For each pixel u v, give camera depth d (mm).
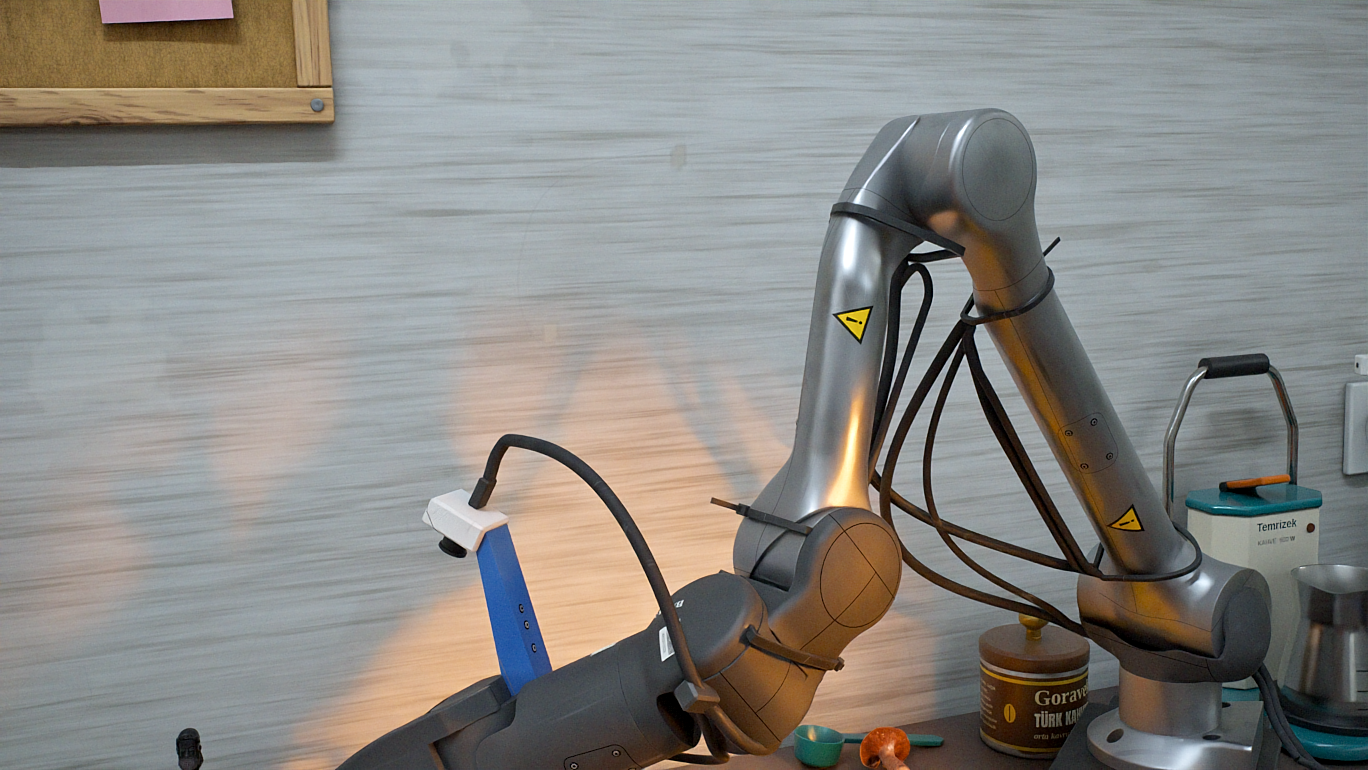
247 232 863
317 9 848
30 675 848
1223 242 1137
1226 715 888
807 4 980
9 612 840
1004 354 778
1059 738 995
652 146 951
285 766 911
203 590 879
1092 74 1072
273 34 846
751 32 967
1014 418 1084
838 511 677
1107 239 1095
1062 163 1072
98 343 840
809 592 660
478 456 933
